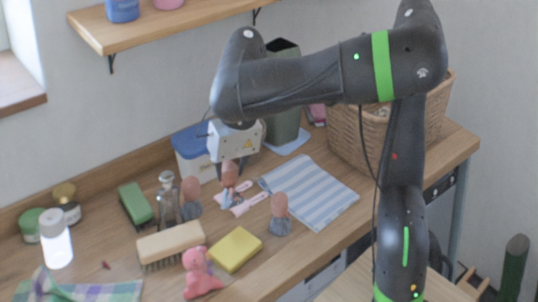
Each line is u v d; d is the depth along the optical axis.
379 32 1.290
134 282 1.515
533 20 2.461
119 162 1.791
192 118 1.970
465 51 2.752
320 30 2.303
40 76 1.577
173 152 1.928
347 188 1.901
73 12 1.564
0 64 1.647
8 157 1.563
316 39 2.301
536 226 2.698
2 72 1.616
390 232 1.443
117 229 1.670
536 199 2.663
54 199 1.620
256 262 1.624
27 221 1.587
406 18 1.334
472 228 2.984
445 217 2.323
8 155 1.561
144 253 1.539
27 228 1.569
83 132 1.698
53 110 1.615
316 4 2.245
